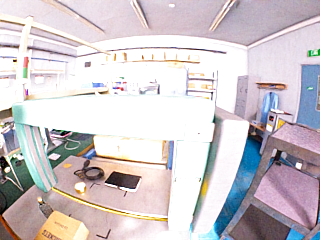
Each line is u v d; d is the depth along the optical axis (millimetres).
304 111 1472
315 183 443
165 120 204
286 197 466
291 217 319
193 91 3985
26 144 266
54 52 2672
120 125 212
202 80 3870
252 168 1827
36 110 222
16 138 1744
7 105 267
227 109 4042
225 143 172
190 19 2441
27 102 222
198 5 1806
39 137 329
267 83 2505
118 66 3927
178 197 247
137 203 391
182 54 3702
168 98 200
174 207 257
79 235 195
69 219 219
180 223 276
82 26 2359
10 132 1556
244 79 3214
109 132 218
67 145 885
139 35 3580
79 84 4169
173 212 263
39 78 2334
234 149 173
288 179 612
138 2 1774
